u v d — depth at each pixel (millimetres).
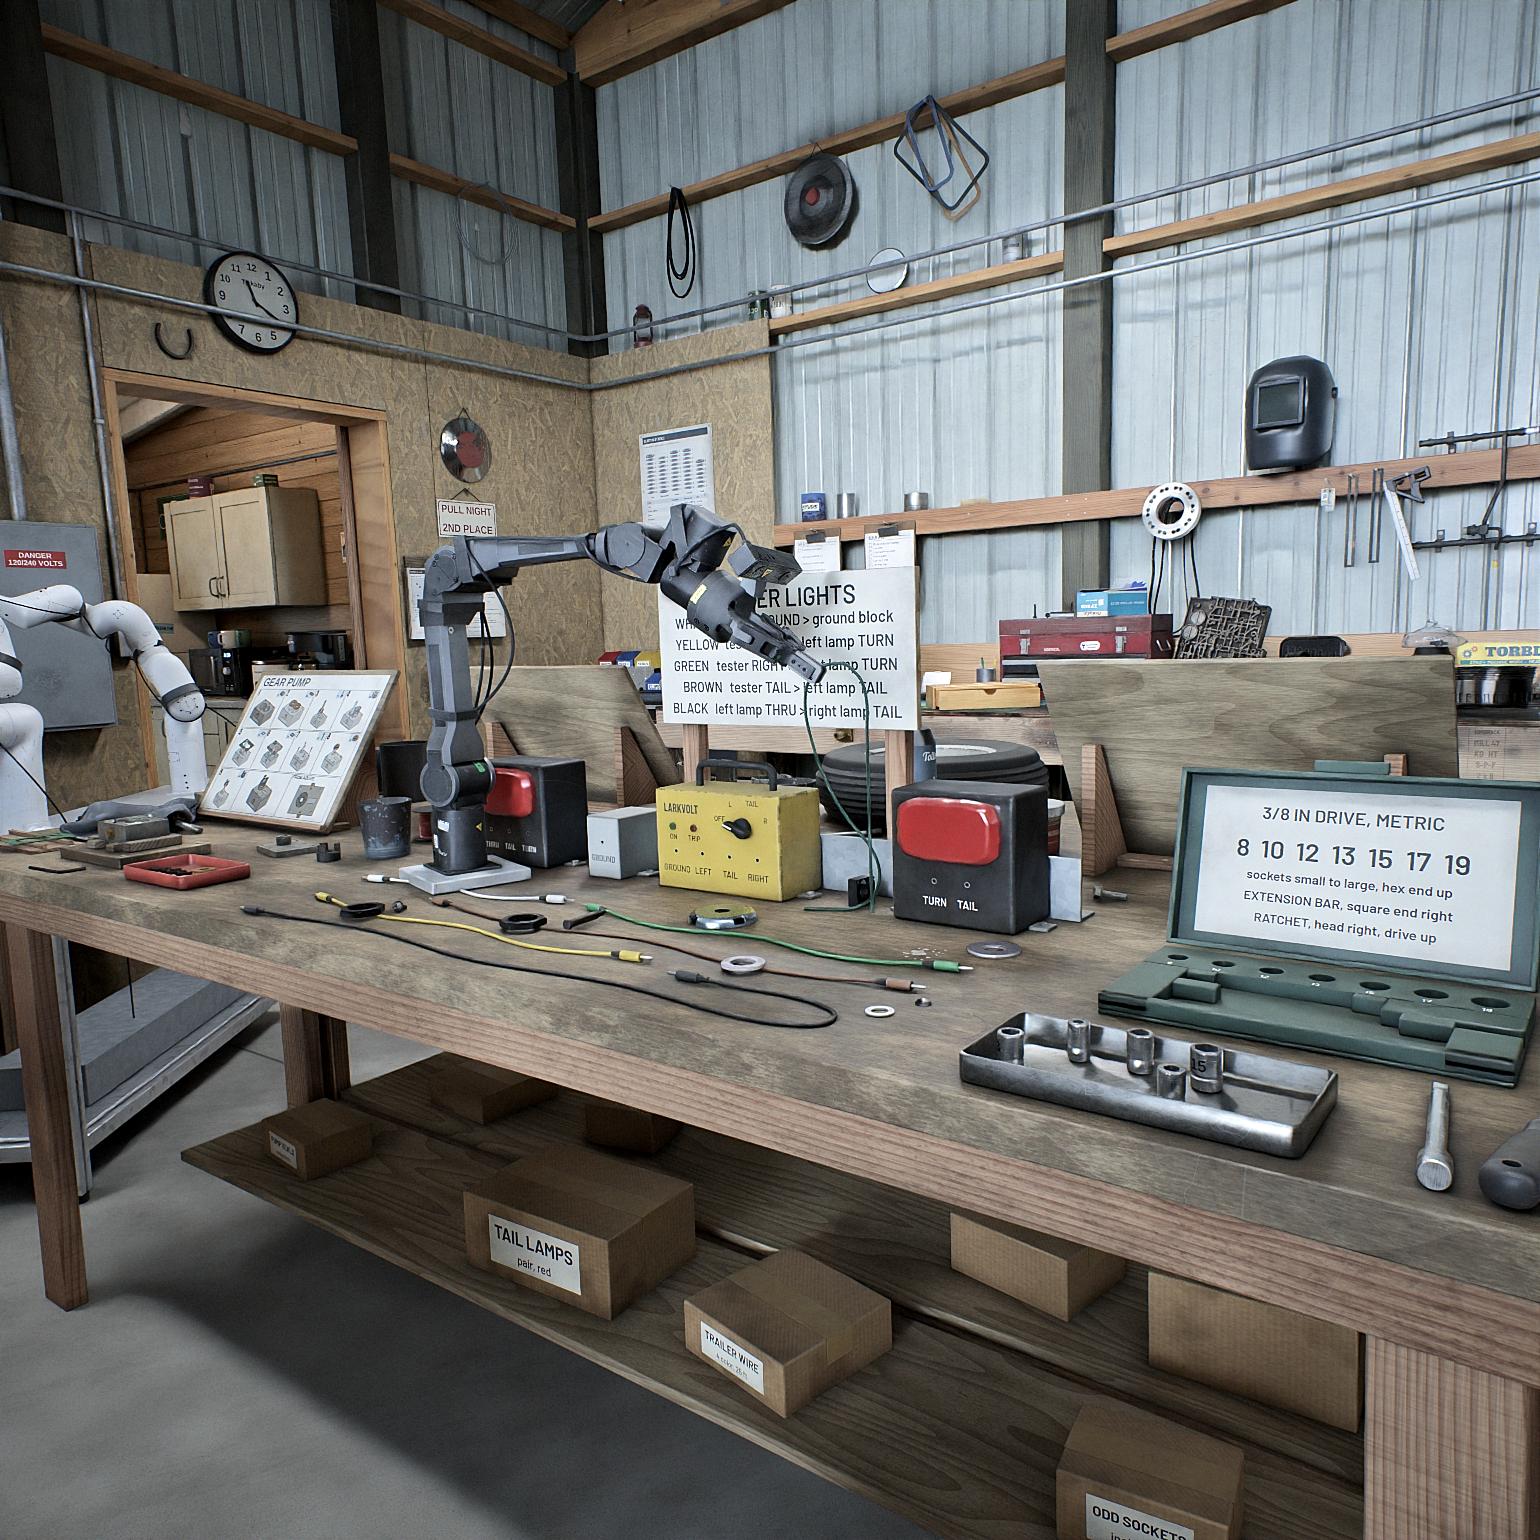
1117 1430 1296
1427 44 3421
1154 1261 819
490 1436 1759
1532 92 3150
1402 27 3442
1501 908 973
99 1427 1823
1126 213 3957
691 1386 1515
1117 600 3752
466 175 4914
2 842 2023
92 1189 2614
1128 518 4071
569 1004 1054
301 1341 2016
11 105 3505
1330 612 3724
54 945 2468
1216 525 3899
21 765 2513
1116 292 4025
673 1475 1665
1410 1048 837
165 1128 2924
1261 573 3832
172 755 3391
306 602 6362
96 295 3668
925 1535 1544
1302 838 1070
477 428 4826
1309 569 3746
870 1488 1331
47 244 3557
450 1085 2405
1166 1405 1472
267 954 1362
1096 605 3775
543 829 1647
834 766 1923
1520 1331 690
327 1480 1685
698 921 1300
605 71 5129
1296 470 3721
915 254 4267
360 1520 1607
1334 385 3537
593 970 1149
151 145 3914
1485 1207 648
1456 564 3506
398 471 4553
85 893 1635
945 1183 916
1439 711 1237
